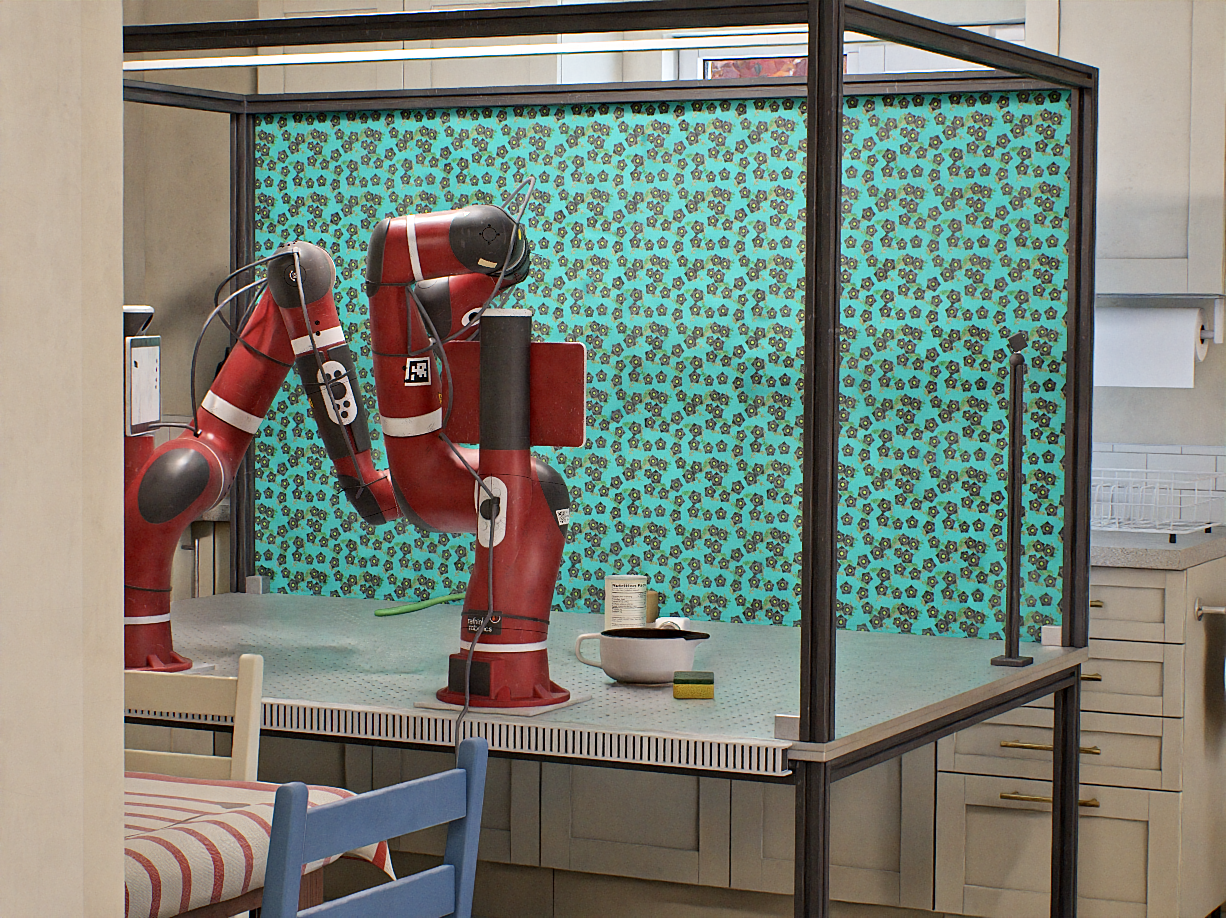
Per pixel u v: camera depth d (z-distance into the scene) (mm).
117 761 2418
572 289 5483
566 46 4763
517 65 6075
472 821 3023
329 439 4526
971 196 5095
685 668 4455
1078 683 5021
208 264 6862
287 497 5815
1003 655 4788
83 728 2372
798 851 3910
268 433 5829
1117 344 5653
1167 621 5211
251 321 4696
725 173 5319
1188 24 5397
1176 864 5225
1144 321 5632
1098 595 5277
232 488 5830
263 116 5797
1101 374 5671
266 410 4712
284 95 5724
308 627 5222
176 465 4489
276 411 5818
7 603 2274
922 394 5157
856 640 5087
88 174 2353
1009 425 4729
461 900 3029
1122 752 5271
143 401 4515
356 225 5705
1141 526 5476
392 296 4219
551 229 5498
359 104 5642
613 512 5465
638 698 4307
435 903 2994
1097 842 5302
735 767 3909
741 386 5325
